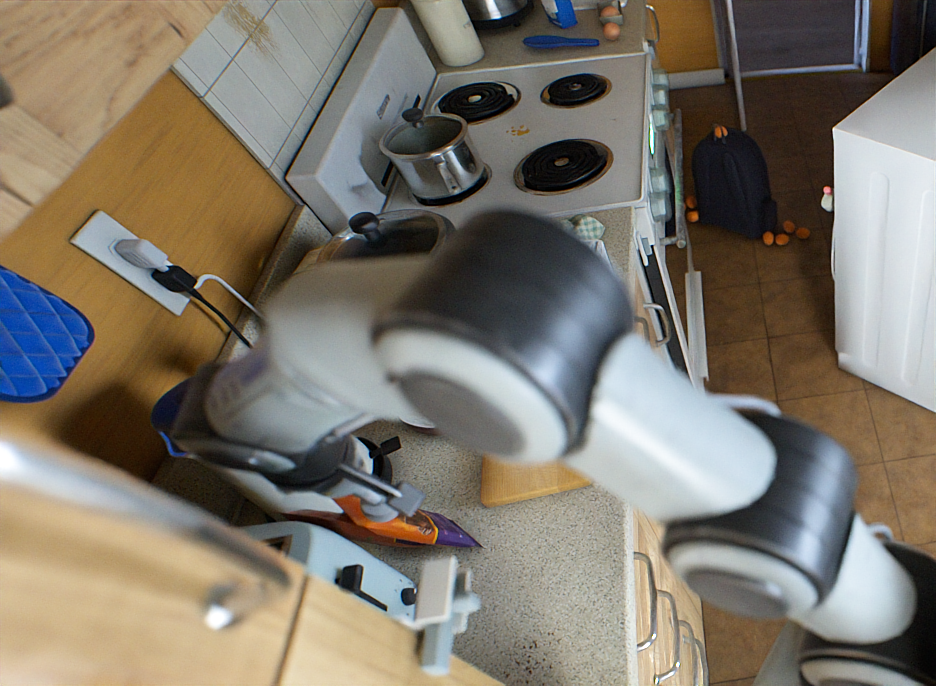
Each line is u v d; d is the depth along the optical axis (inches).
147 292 31.67
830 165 113.99
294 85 44.19
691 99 126.99
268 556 9.10
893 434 82.32
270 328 10.30
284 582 9.44
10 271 26.43
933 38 113.73
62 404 27.69
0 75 16.26
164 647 8.95
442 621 15.26
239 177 38.51
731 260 99.22
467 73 61.42
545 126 55.77
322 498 31.37
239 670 10.00
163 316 32.36
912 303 71.52
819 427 82.59
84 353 27.98
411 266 9.91
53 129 18.32
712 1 116.71
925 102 61.60
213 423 14.27
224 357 34.84
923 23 111.42
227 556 8.45
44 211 28.69
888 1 122.78
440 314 8.46
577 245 9.95
